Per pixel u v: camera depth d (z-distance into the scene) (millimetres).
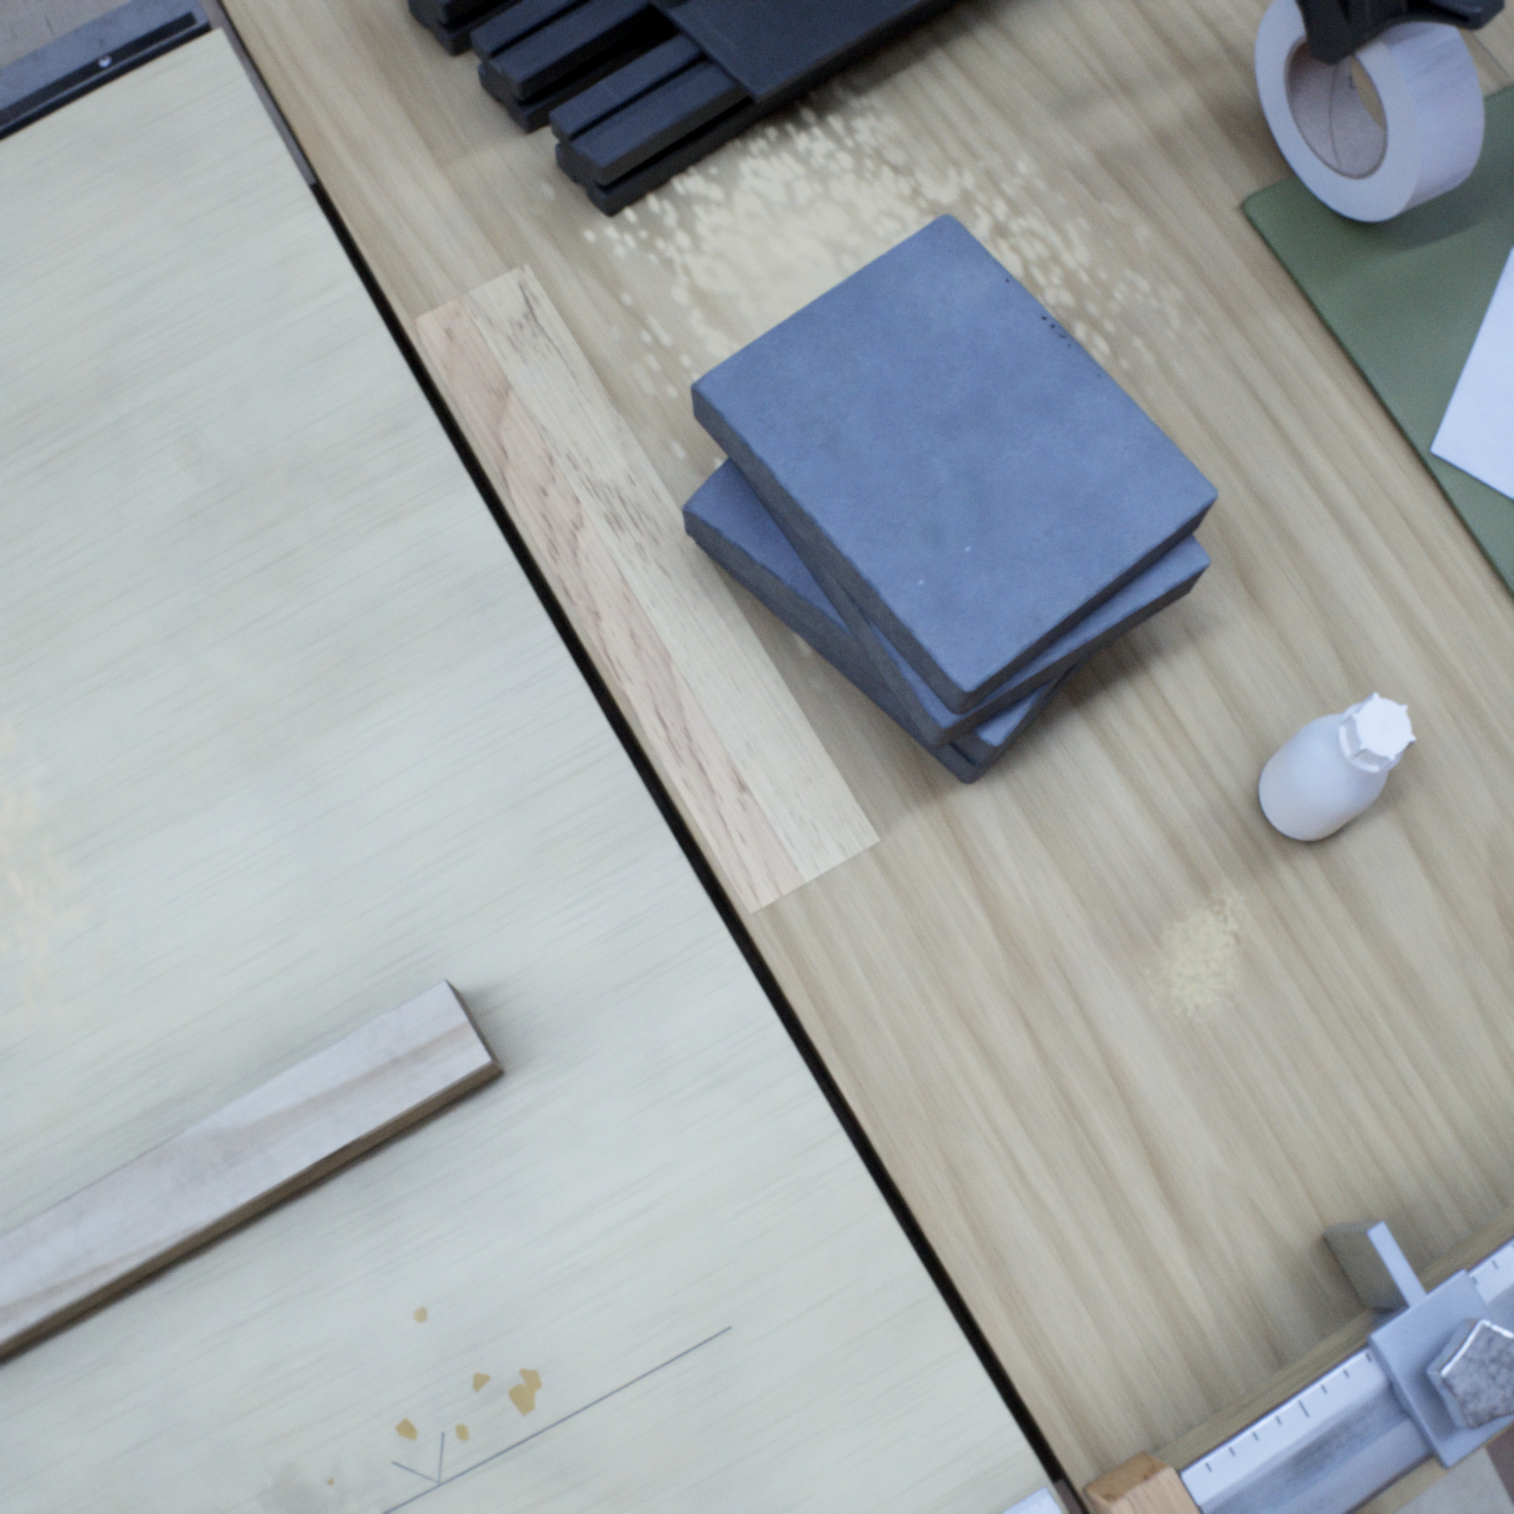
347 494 679
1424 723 653
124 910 630
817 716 653
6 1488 566
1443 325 702
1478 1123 608
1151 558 579
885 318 590
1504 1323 554
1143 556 565
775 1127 609
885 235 715
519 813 642
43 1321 559
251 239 716
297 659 659
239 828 640
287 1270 592
